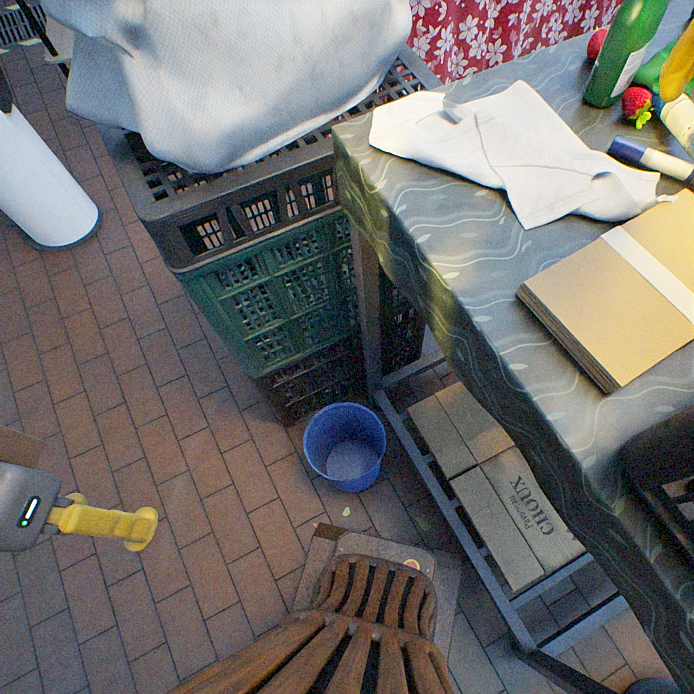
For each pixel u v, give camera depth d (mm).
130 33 430
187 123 488
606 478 356
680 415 292
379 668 340
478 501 1107
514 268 434
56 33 1434
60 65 1412
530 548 1066
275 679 244
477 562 1065
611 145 477
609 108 521
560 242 446
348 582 877
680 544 323
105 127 606
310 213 655
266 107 523
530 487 1119
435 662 453
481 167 468
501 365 400
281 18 466
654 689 997
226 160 552
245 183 566
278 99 525
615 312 385
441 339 505
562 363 395
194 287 665
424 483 1152
